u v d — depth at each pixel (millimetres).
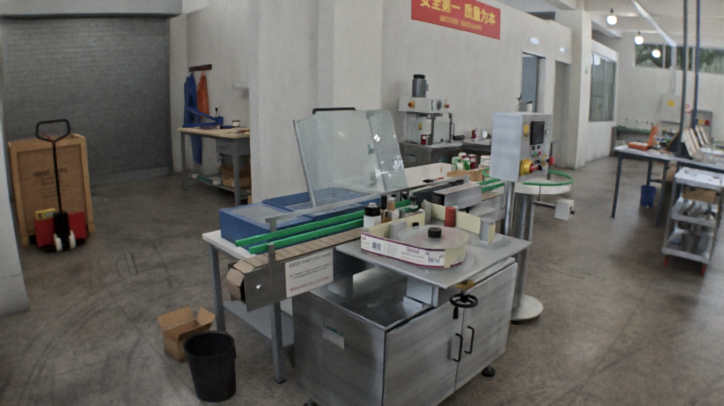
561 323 2723
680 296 2977
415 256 1375
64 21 5538
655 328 2556
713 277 3276
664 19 8442
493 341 2060
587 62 8346
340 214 2310
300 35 3827
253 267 1381
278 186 3972
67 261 3502
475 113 5984
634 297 3026
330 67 3917
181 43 7062
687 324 2556
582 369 2209
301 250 1534
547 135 2008
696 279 3263
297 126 2186
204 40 6671
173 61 7035
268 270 1404
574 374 2172
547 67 7432
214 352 2116
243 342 2505
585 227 4784
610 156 11021
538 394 2035
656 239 4343
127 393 1940
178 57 7082
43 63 5463
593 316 2788
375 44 4186
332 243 1609
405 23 4725
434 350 1686
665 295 3017
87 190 4167
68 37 5647
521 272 2798
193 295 3060
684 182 3327
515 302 2848
